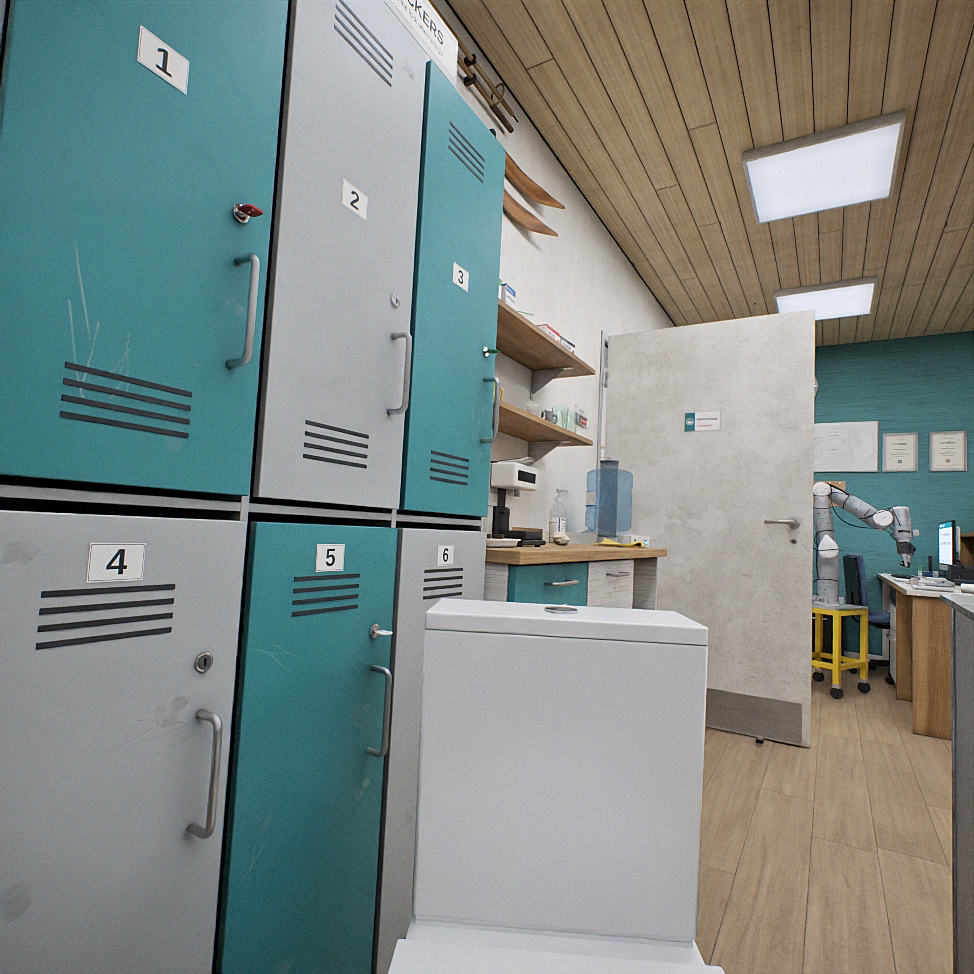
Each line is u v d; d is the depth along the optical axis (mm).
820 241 3454
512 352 2342
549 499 2778
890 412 4963
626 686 750
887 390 4987
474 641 762
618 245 3631
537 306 2650
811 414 2821
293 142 798
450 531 1134
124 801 613
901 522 3563
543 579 1403
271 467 770
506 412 1955
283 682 790
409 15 1038
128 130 611
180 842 666
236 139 722
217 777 662
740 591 2913
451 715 759
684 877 736
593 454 3286
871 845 1858
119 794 608
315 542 837
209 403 693
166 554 649
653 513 3165
